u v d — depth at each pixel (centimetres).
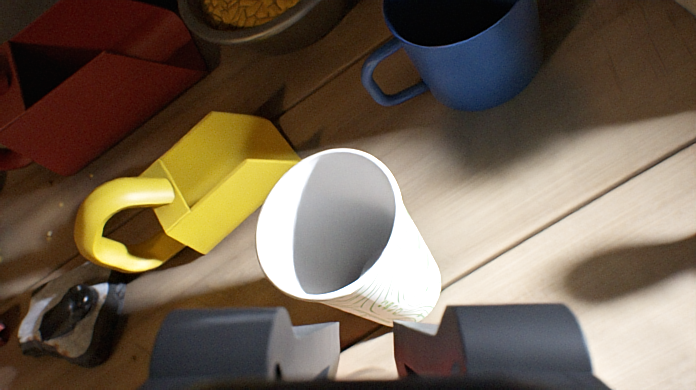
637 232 33.7
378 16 48.9
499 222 37.3
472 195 38.8
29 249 55.4
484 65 36.3
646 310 32.0
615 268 33.4
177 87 53.4
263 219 31.3
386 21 37.2
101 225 40.8
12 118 49.5
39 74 57.9
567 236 35.2
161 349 9.9
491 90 38.6
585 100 38.2
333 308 39.7
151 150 54.1
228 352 9.8
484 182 38.8
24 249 55.7
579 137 37.4
